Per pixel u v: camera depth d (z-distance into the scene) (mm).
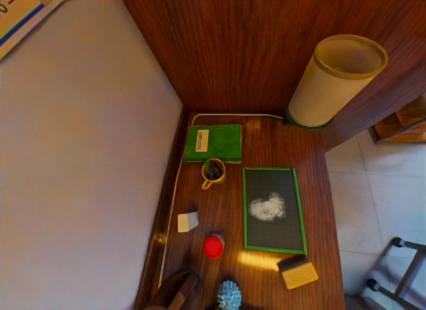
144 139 377
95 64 237
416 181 912
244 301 351
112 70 270
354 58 234
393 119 1056
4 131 140
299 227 386
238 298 326
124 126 309
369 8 230
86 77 224
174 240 449
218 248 363
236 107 573
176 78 465
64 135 199
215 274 390
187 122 624
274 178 453
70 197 210
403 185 924
